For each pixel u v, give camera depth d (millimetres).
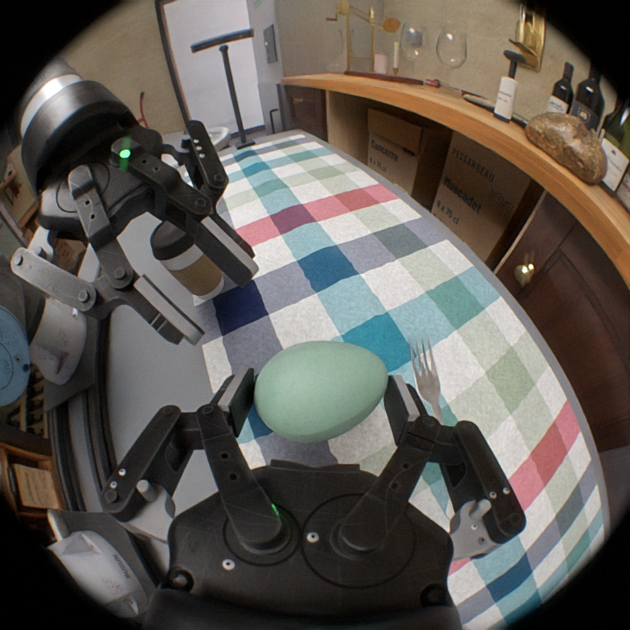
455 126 259
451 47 414
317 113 682
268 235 339
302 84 604
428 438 77
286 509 51
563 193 154
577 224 162
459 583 88
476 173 410
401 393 108
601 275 146
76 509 102
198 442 83
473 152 385
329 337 248
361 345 241
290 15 439
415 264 296
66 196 54
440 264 294
